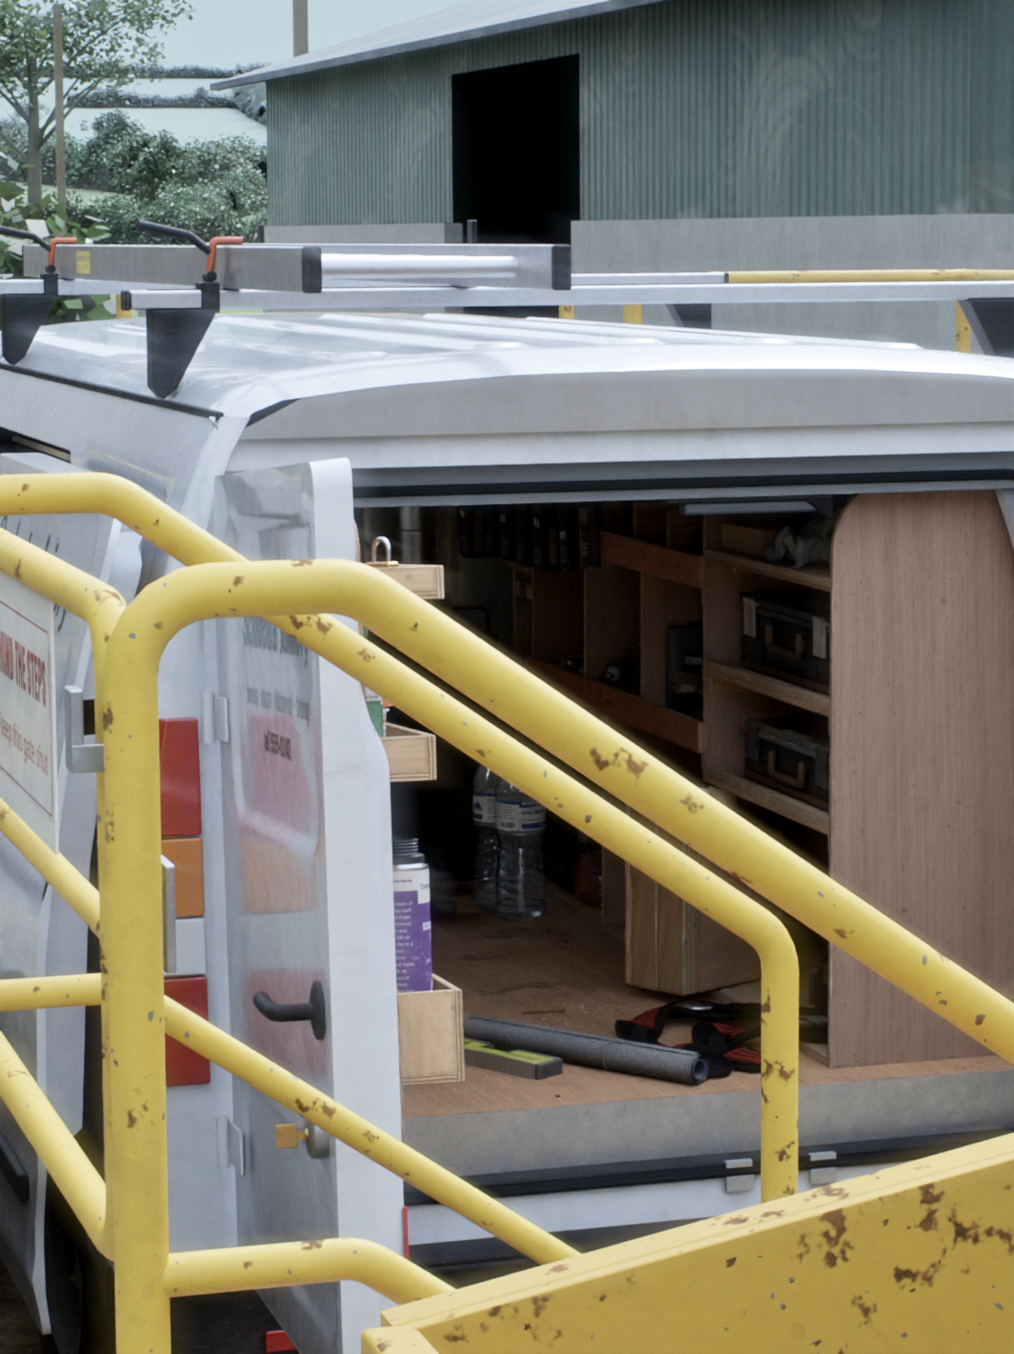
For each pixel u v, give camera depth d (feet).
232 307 16.635
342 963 12.722
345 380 15.663
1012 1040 8.738
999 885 17.165
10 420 20.543
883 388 16.315
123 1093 8.094
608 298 17.179
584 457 15.998
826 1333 8.099
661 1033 17.792
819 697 16.976
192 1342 15.403
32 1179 15.565
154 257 18.304
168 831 15.358
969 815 17.071
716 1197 16.429
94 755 8.088
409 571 13.308
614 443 16.038
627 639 20.553
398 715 21.743
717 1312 8.011
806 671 17.542
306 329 19.771
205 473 15.412
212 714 15.365
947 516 16.846
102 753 8.093
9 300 21.002
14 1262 16.442
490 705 8.255
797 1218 8.049
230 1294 15.428
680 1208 16.378
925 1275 8.157
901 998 17.082
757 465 16.330
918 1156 16.658
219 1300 15.417
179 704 15.391
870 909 8.610
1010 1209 8.202
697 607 19.558
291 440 15.594
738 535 18.179
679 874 11.844
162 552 15.591
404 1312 7.907
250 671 14.579
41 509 11.075
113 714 7.984
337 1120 11.604
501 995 18.703
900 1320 8.152
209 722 15.357
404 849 13.524
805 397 16.205
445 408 15.701
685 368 16.015
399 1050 13.002
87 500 11.098
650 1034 17.563
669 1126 16.512
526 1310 7.871
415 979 13.512
